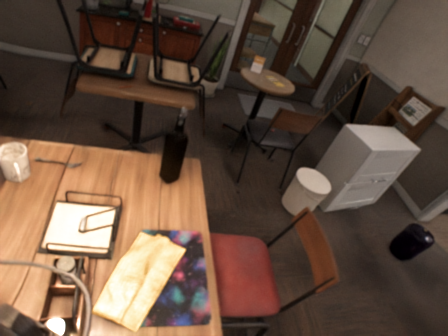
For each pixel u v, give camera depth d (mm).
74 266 575
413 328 1815
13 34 3081
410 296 2006
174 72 1991
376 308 1844
